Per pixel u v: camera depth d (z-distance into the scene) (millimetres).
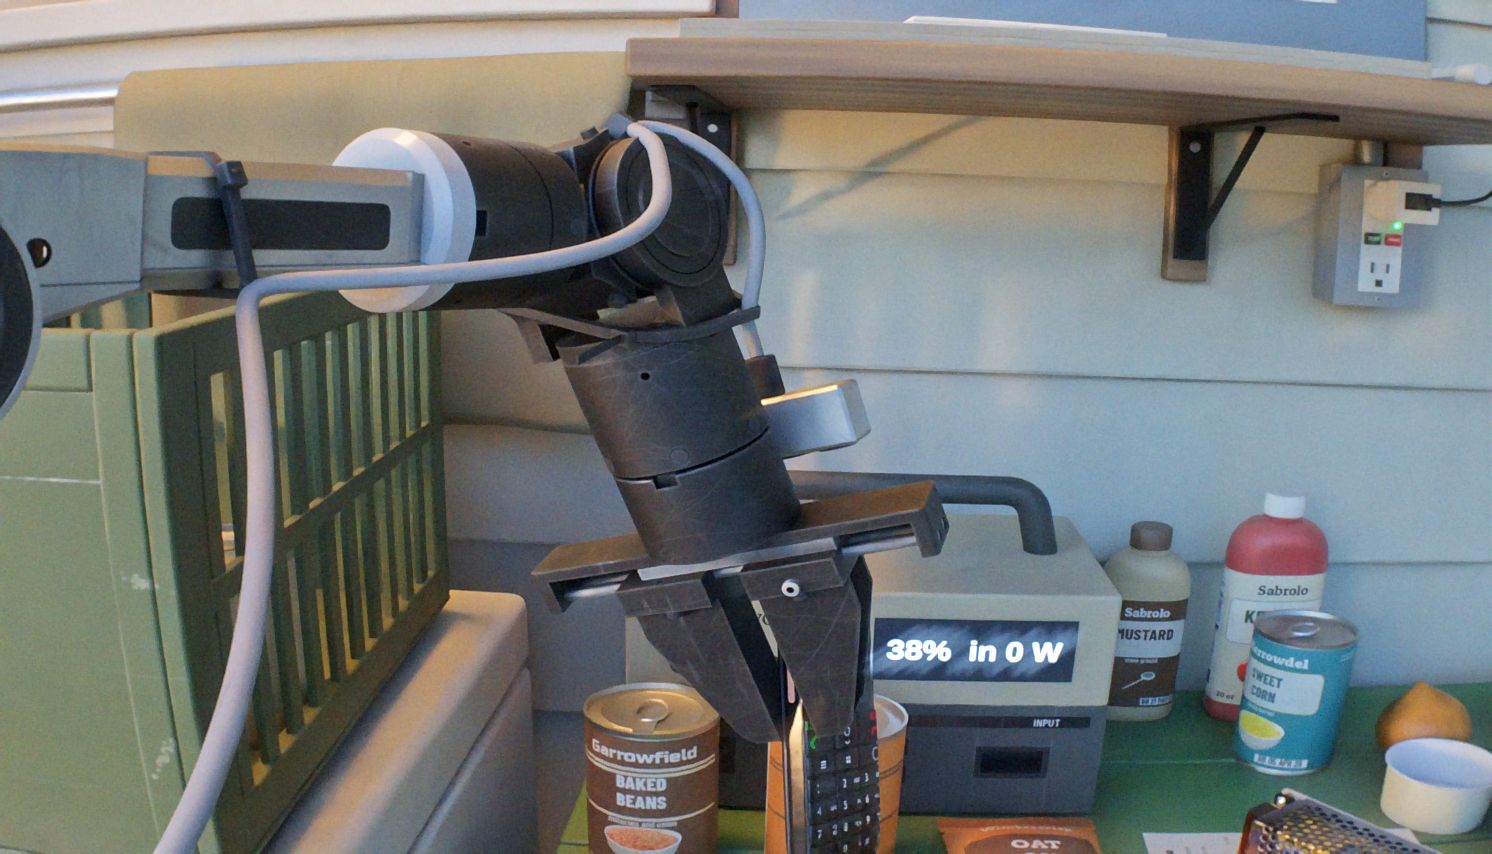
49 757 471
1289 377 955
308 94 872
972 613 750
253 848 508
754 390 444
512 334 908
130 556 448
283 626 563
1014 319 964
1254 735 830
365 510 692
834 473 833
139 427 437
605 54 874
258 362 264
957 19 627
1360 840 556
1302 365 953
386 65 878
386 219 329
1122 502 988
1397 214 816
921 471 996
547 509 1019
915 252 962
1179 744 878
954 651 755
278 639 564
